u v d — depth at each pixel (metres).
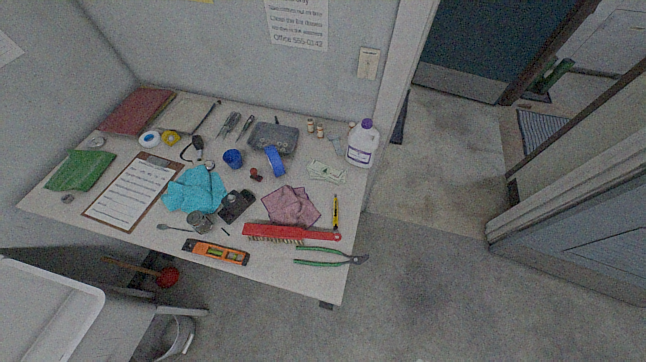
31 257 0.987
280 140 1.046
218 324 1.461
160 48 1.033
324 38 0.807
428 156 2.134
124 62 1.165
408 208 1.869
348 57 0.843
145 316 0.966
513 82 2.268
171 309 1.132
